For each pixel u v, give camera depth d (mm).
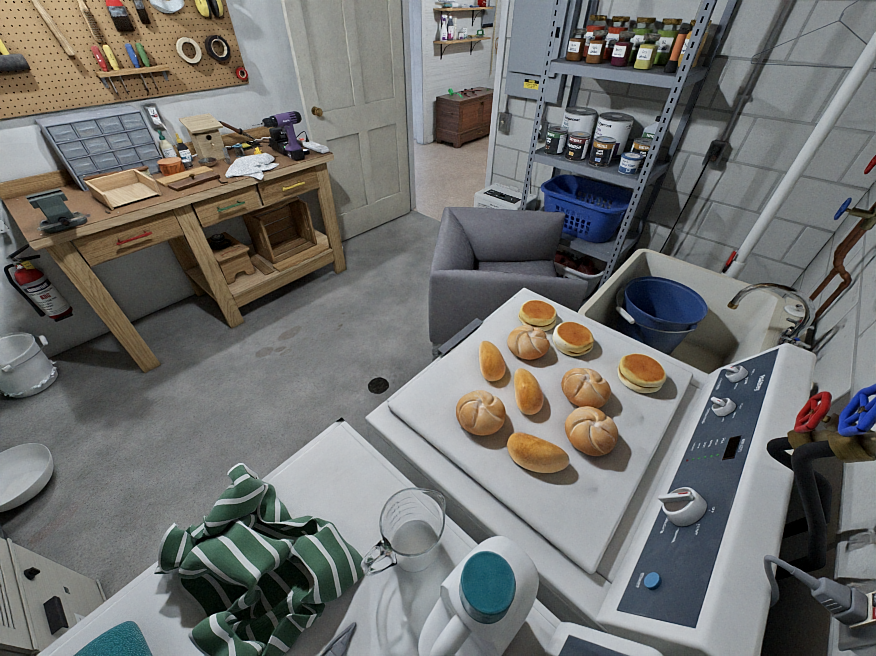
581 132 1995
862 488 593
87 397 2010
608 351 993
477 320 1075
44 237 1537
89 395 2020
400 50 2796
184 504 1600
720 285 1406
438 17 4516
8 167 1771
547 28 2017
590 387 833
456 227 1997
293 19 2210
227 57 2139
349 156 2921
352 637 571
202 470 1713
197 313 2531
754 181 1843
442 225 1962
